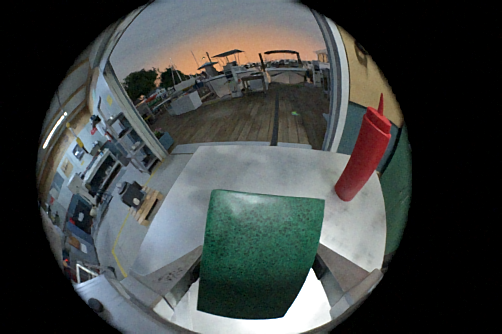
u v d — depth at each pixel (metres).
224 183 0.275
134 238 1.115
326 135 0.743
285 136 1.388
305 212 0.052
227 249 0.055
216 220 0.060
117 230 1.303
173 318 0.083
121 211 1.570
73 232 0.712
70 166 1.369
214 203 0.063
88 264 0.367
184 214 0.255
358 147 0.085
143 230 1.161
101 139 2.499
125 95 1.081
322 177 0.195
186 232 0.224
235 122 2.030
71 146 1.309
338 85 0.319
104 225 1.527
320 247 0.051
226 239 0.057
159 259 0.194
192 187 0.300
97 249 1.134
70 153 1.314
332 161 0.204
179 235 0.223
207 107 3.357
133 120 1.383
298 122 1.499
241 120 2.015
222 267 0.053
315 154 0.235
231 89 2.972
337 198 0.156
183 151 1.955
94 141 2.238
